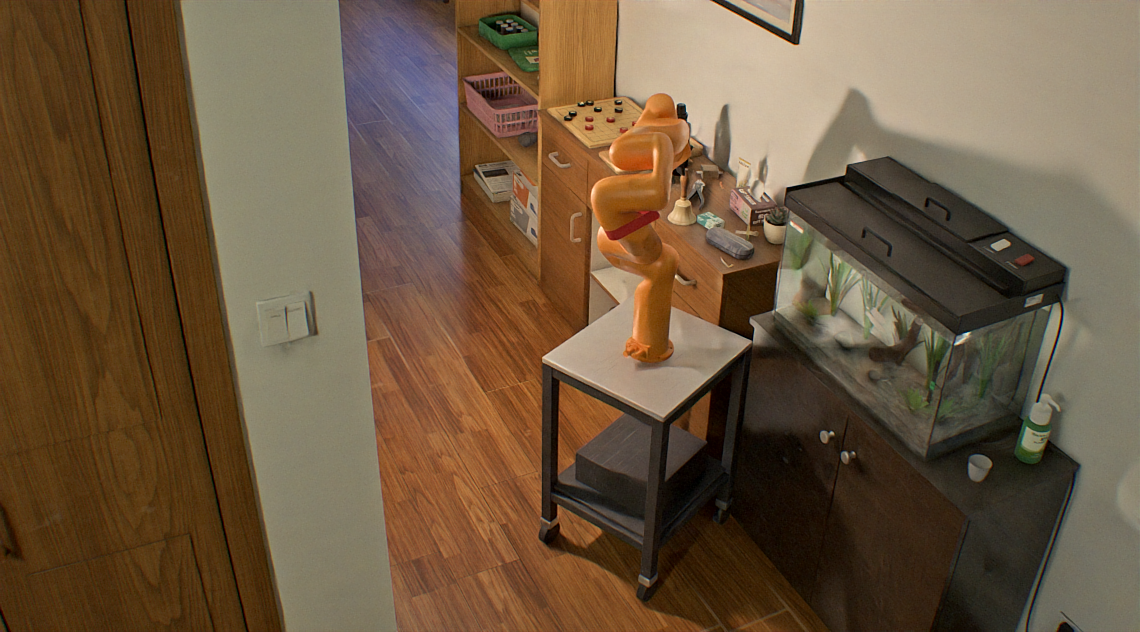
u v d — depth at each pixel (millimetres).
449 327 4011
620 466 2899
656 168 2401
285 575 1968
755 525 2993
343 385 1835
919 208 2419
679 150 2663
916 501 2318
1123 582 2258
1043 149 2259
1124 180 2081
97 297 1555
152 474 1739
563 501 2943
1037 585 2464
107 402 1639
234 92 1516
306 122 1589
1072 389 2308
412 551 3015
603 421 3567
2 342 1513
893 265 2285
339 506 1952
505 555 3020
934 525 2276
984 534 2255
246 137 1555
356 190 4953
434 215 4771
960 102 2458
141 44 1411
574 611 2850
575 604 2872
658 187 2379
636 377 2702
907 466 2308
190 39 1452
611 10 3865
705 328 2906
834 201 2538
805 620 2846
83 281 1533
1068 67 2153
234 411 1742
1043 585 2491
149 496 1755
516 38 4335
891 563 2443
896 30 2605
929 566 2316
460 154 4867
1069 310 2277
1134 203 2069
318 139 1610
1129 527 2220
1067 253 2253
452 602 2857
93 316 1565
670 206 3199
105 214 1505
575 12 3801
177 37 1430
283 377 1771
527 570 2973
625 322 2916
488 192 4741
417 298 4175
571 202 3723
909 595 2400
